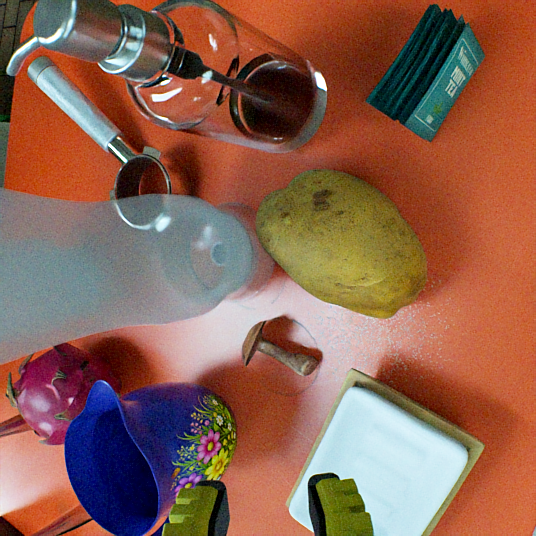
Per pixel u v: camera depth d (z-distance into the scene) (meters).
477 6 0.305
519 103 0.299
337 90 0.360
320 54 0.364
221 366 0.433
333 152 0.366
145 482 0.415
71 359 0.453
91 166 0.492
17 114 0.550
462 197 0.324
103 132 0.441
